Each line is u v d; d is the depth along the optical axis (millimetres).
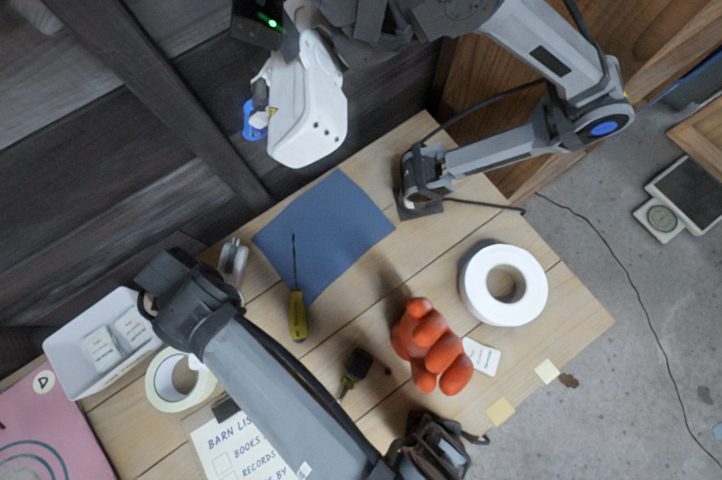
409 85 897
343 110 336
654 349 1345
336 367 641
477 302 619
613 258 1454
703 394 1294
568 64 329
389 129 1030
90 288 765
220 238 942
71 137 465
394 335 606
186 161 632
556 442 1258
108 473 585
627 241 1474
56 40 370
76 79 412
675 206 1458
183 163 631
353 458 242
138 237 724
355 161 768
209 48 482
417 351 493
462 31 276
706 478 1215
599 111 387
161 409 581
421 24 268
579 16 342
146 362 651
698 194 1468
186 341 326
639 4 383
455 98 778
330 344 654
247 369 292
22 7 271
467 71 691
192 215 777
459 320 662
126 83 358
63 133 455
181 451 606
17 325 718
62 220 568
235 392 286
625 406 1288
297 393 274
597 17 428
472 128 790
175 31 435
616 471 1227
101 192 571
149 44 341
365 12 257
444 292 678
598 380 1316
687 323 1370
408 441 278
